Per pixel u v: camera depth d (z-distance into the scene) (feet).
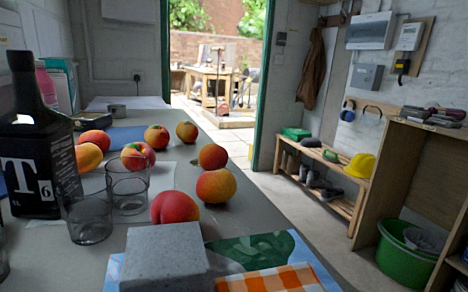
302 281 1.079
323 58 7.760
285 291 1.028
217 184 1.517
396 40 5.667
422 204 5.289
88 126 2.806
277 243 1.322
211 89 21.255
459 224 3.608
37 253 1.154
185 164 2.211
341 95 7.365
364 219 5.313
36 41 3.545
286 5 7.498
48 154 1.263
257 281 1.059
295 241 1.345
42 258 1.129
